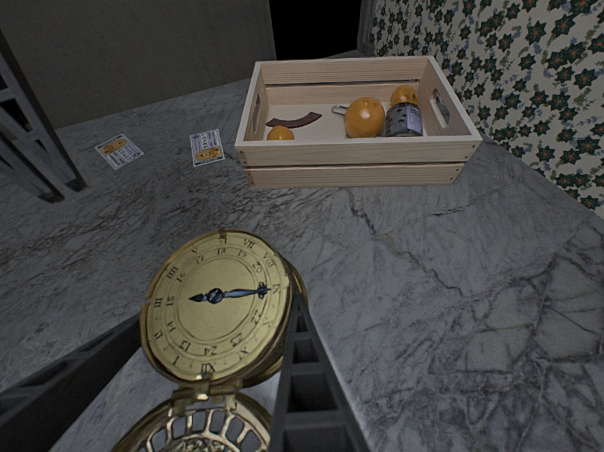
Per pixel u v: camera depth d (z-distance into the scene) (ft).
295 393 0.194
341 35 3.119
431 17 1.725
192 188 1.513
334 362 0.976
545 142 1.396
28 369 1.000
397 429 0.858
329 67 1.685
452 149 1.223
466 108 1.746
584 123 1.219
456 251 1.222
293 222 1.350
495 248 1.223
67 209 1.455
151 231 1.349
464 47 1.600
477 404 0.889
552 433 0.839
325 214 1.372
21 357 1.025
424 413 0.880
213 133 1.802
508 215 1.327
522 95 1.411
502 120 1.559
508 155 1.577
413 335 1.020
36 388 0.204
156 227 1.362
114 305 1.131
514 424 0.855
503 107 1.525
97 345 0.258
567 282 1.119
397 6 1.944
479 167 1.528
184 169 1.607
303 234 1.305
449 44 1.682
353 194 1.444
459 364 0.958
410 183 1.444
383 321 1.054
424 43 1.852
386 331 1.032
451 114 1.371
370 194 1.439
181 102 2.046
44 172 1.637
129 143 1.772
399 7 1.931
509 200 1.382
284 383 0.181
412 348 0.994
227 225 1.353
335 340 1.020
